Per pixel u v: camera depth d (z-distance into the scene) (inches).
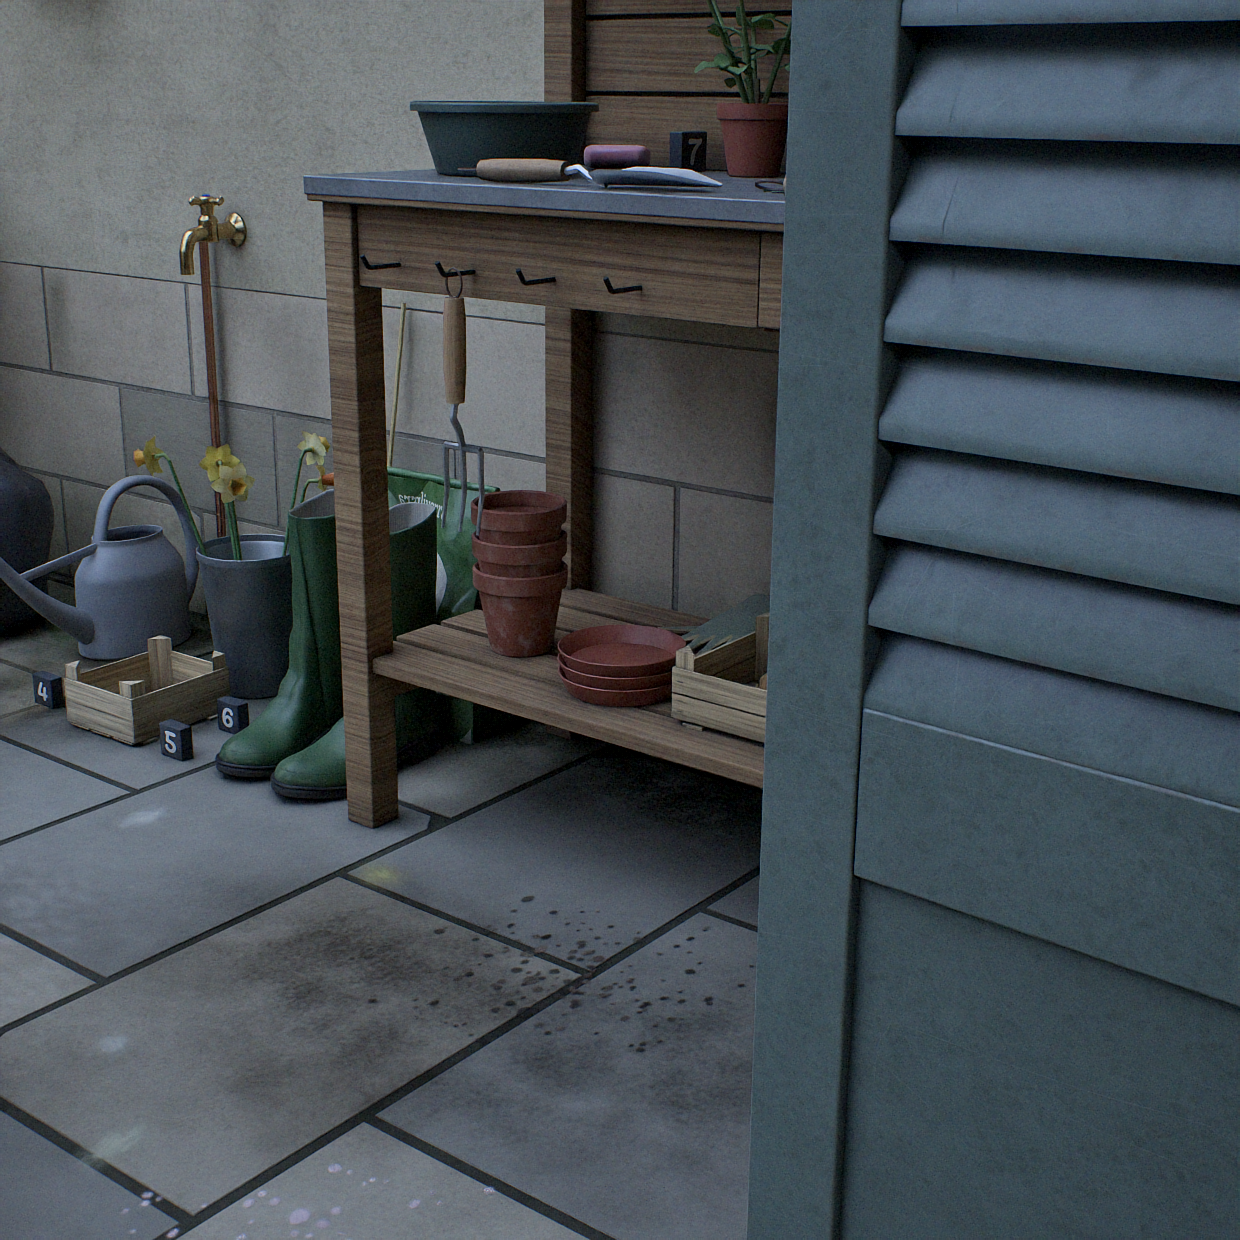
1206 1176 26.75
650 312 71.07
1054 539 25.84
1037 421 25.69
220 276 115.17
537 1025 70.95
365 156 104.20
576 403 96.22
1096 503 25.63
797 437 28.29
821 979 30.60
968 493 26.89
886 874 29.16
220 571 105.21
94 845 87.48
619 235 71.14
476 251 76.26
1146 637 25.41
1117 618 25.75
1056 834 26.82
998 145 25.62
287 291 111.38
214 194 113.61
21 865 85.18
